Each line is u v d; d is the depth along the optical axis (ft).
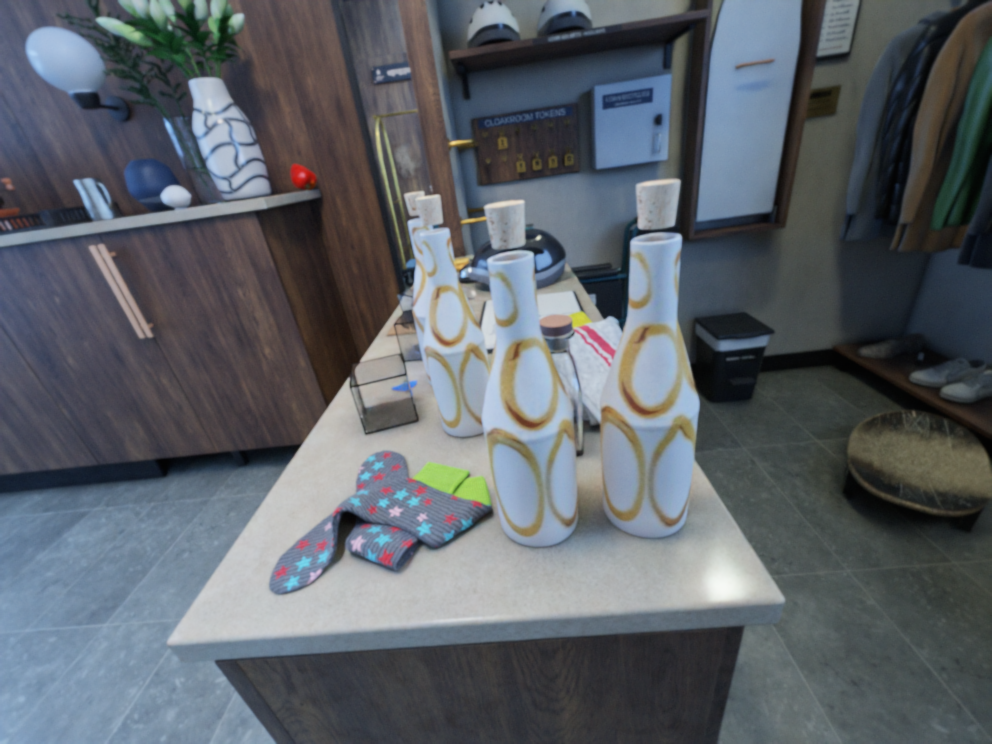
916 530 4.438
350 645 1.110
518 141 5.936
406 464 1.648
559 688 1.195
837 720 3.141
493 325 2.895
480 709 1.253
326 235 6.622
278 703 1.251
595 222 6.487
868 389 6.750
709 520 1.240
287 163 6.158
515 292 0.947
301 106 5.828
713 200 6.060
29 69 5.668
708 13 4.549
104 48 4.667
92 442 6.516
